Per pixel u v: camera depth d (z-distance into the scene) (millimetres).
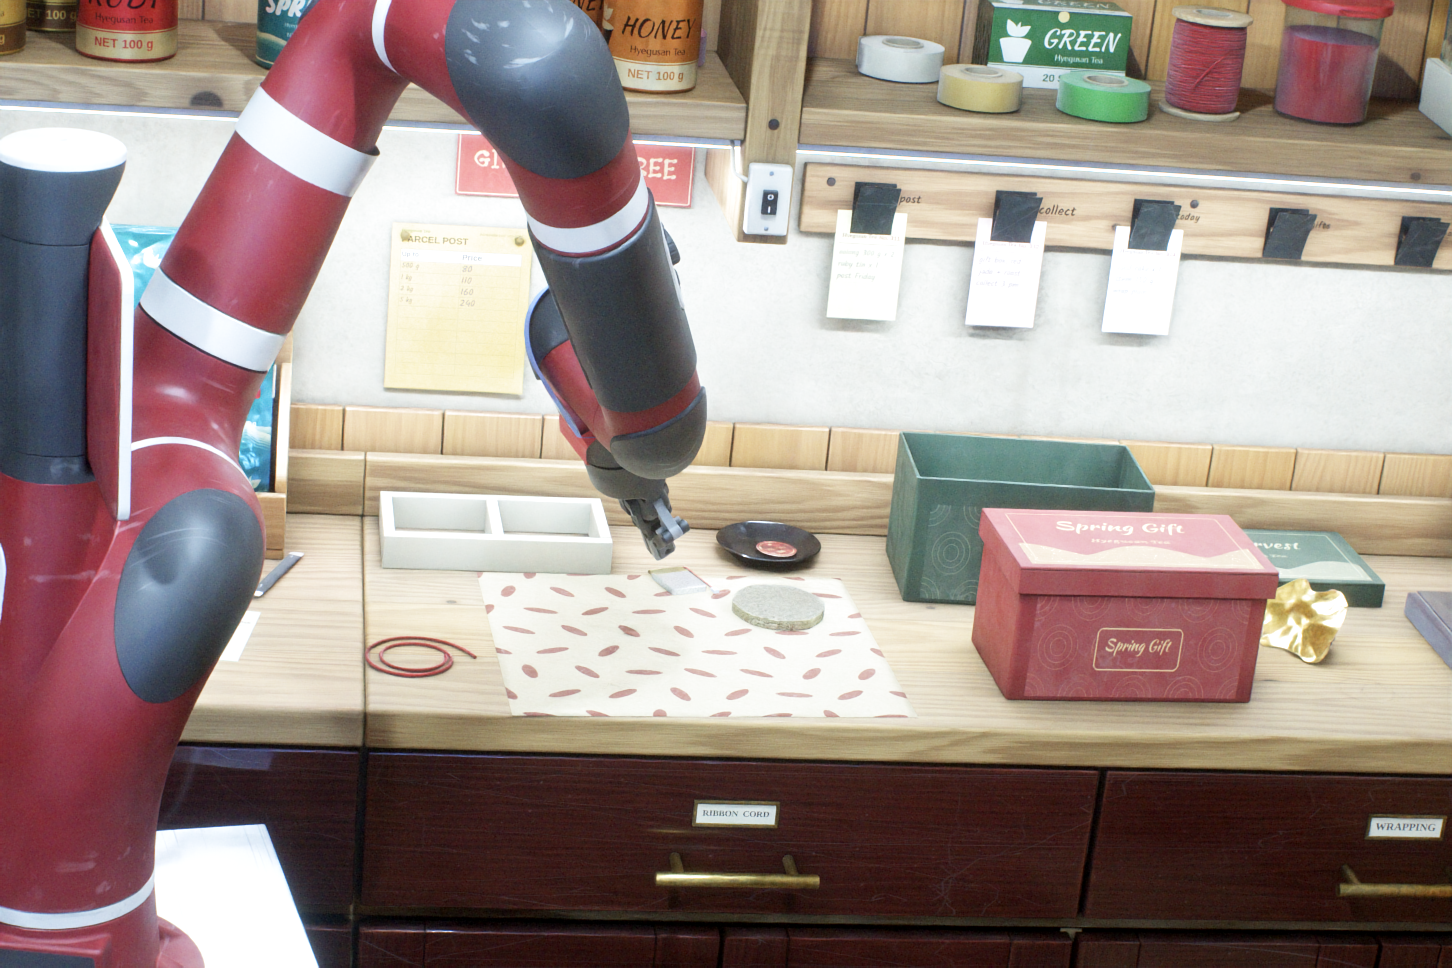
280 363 2549
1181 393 2721
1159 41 2577
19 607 1806
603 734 2264
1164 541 2398
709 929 2359
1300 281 2694
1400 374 2743
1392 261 2679
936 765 2318
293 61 1945
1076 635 2349
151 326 1978
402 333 2596
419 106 2295
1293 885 2401
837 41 2540
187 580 1811
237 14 2463
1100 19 2488
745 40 2360
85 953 1862
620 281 1983
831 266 2629
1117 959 2406
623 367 2059
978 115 2371
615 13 2321
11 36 2257
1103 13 2488
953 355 2677
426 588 2476
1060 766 2337
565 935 2330
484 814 2279
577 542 2527
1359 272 2698
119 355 1673
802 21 2305
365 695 2266
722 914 2364
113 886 1874
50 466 1777
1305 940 2432
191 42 2368
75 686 1808
